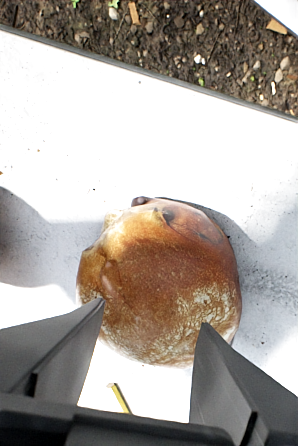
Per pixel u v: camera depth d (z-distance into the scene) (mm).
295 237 210
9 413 54
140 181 202
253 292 235
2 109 188
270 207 202
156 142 189
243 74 761
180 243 177
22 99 184
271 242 214
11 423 55
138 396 308
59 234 227
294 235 210
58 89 180
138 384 299
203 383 120
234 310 201
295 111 788
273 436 72
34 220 223
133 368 289
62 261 238
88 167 201
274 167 190
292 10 589
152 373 290
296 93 769
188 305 182
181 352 197
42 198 214
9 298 261
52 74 176
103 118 185
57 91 181
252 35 722
